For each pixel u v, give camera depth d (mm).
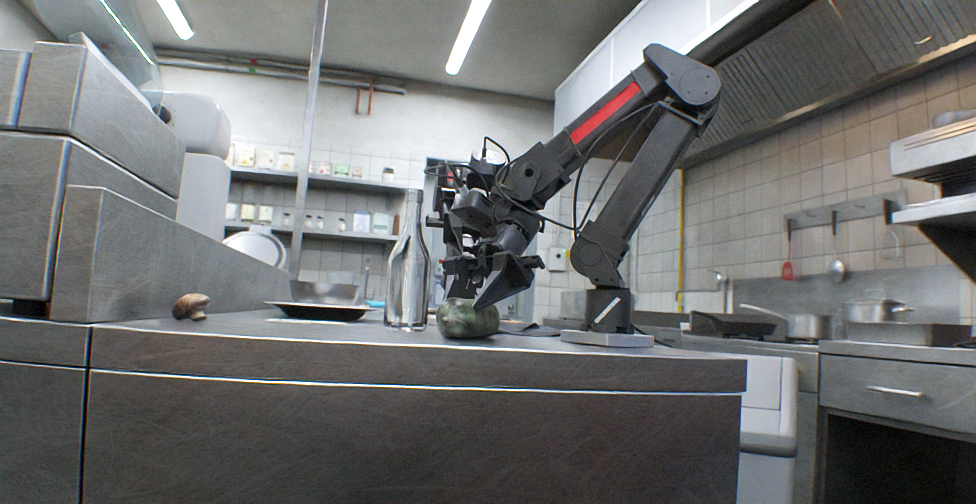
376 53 3861
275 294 1716
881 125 2316
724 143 3298
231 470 498
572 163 779
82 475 472
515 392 566
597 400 585
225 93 3957
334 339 541
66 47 518
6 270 488
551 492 565
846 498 1681
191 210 1125
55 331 473
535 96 4467
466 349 558
